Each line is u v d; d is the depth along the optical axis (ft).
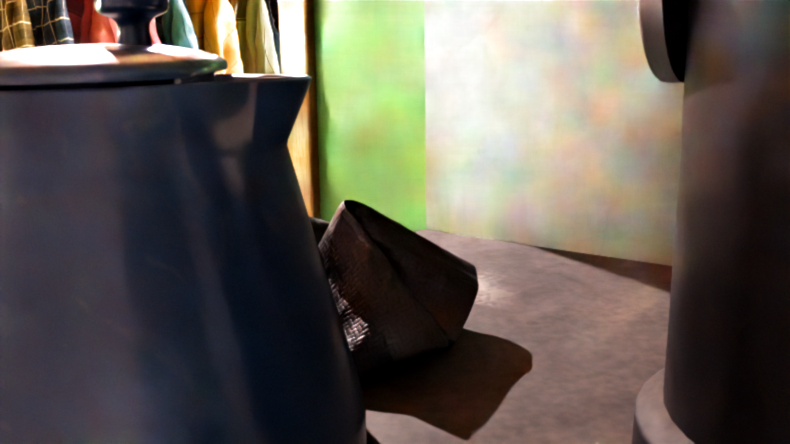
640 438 0.842
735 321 0.713
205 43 7.501
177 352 0.718
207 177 0.758
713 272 0.736
